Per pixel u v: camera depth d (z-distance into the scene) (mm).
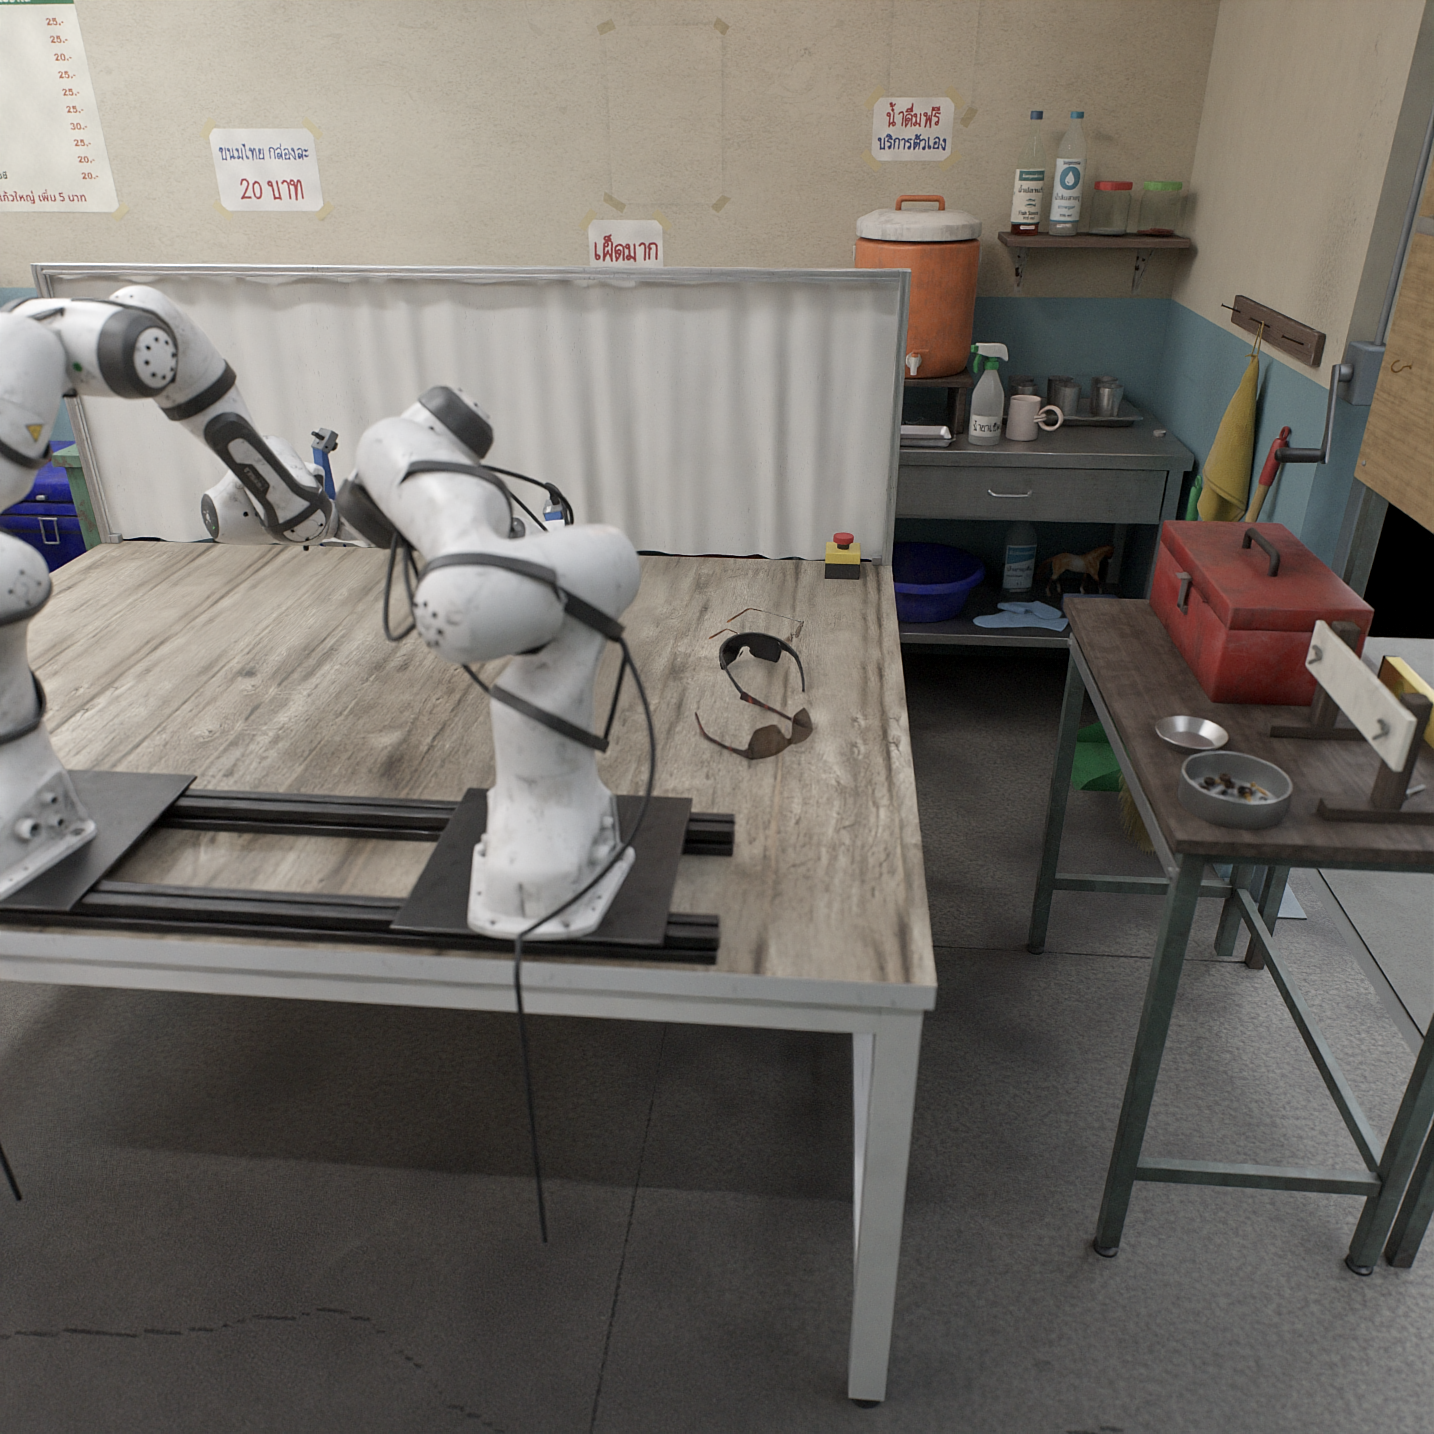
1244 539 1909
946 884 2678
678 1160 1980
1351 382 2094
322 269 2208
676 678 1913
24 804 1346
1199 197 3033
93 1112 2079
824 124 3126
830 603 2198
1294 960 2437
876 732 1746
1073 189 3019
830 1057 2193
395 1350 1679
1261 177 2599
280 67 3177
